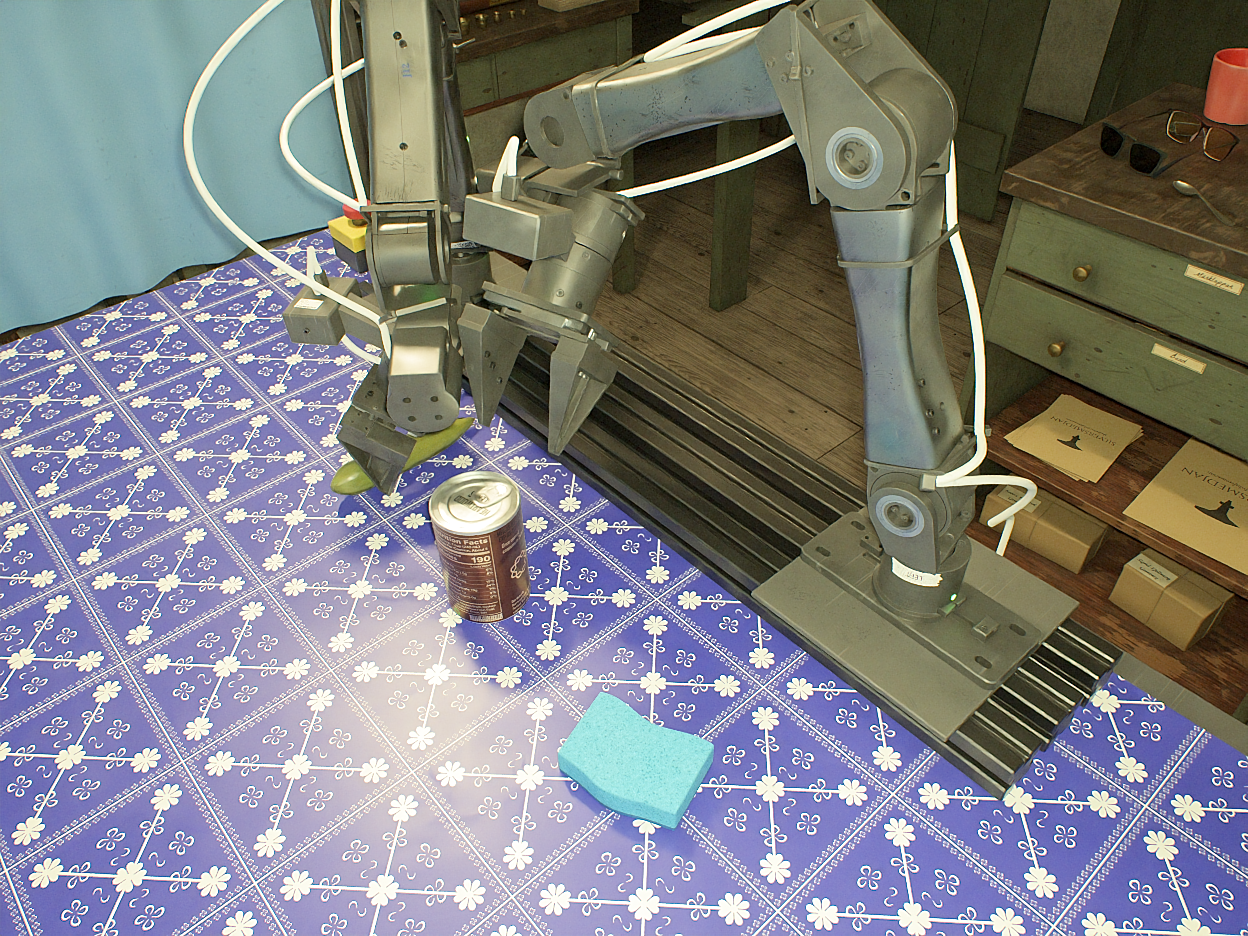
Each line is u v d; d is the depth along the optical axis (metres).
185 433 1.042
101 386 1.112
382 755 0.732
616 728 0.715
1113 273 1.424
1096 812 0.685
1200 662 1.730
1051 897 0.639
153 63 1.158
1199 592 1.726
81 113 1.130
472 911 0.640
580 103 0.677
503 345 0.795
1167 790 0.696
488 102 2.281
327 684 0.784
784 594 0.786
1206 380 1.389
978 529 1.999
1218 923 0.624
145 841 0.684
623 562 0.881
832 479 0.902
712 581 0.861
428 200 0.763
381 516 0.935
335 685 0.783
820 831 0.678
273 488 0.970
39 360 1.157
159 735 0.750
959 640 0.734
